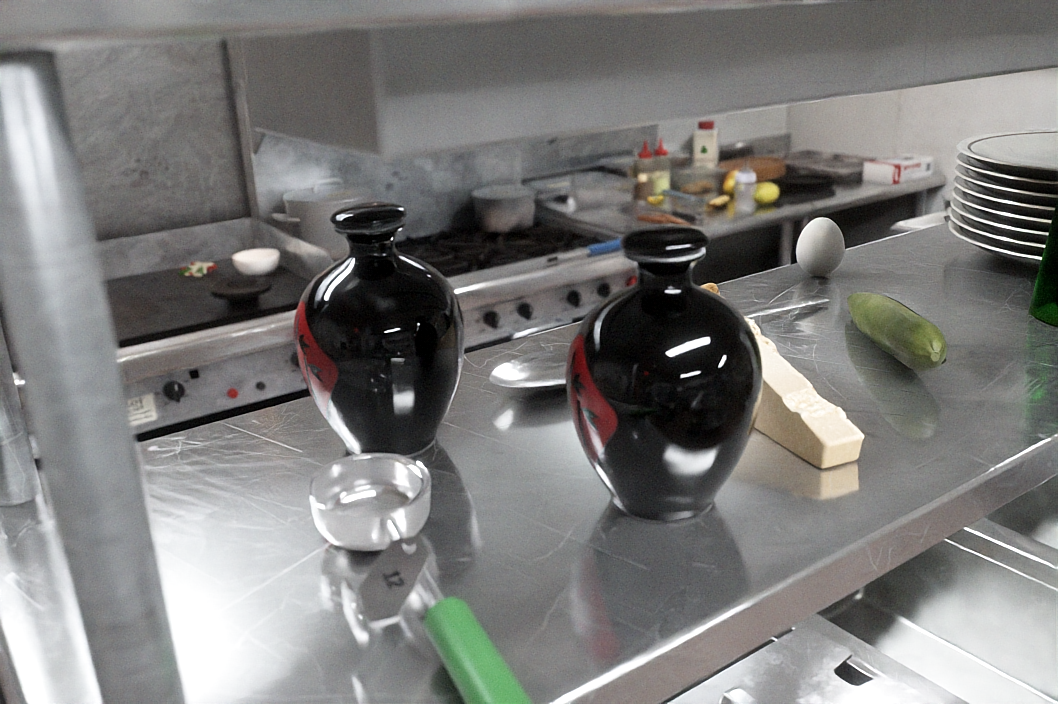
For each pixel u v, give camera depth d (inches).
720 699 38.35
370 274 21.24
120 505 10.67
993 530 51.16
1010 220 34.22
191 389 83.97
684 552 18.57
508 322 102.76
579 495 20.81
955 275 35.05
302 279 98.55
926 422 23.58
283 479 22.01
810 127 158.91
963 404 24.49
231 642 16.47
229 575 18.40
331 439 23.92
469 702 14.03
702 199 128.71
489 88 16.14
